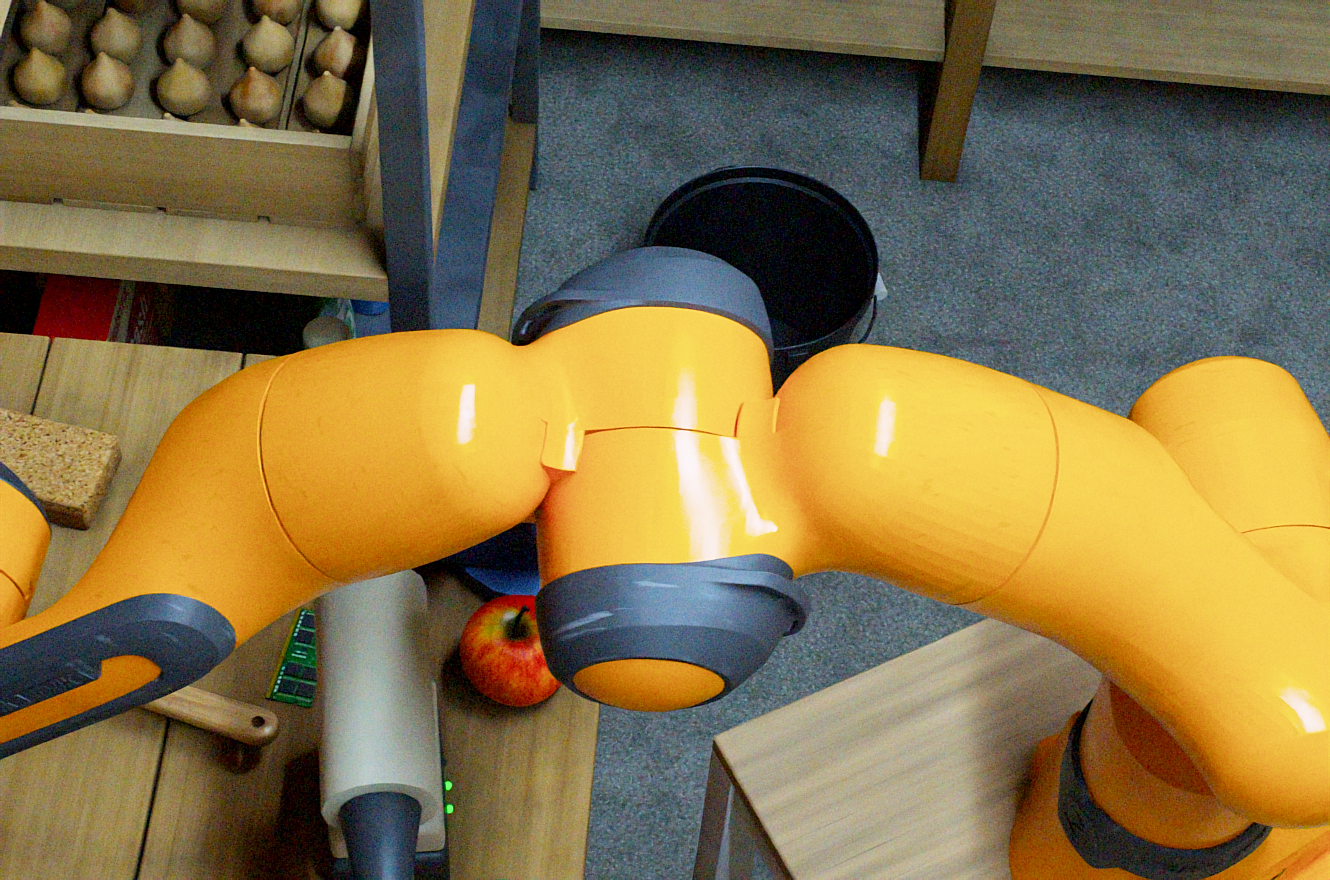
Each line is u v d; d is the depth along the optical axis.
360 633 1.301
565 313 1.110
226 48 1.846
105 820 1.507
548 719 1.565
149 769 1.529
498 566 1.601
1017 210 3.022
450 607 1.608
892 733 1.545
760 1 2.897
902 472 1.047
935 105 2.931
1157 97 3.146
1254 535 1.182
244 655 1.579
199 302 2.218
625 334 1.098
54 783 1.520
